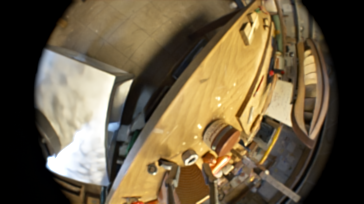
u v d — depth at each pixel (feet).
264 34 0.661
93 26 0.978
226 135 0.401
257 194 2.790
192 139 0.488
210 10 2.520
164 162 0.400
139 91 2.502
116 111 1.887
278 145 3.772
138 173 0.369
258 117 1.031
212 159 0.585
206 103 0.442
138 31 1.808
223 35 0.366
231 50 0.416
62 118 0.276
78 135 0.405
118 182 0.339
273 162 3.103
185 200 0.297
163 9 1.807
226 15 1.169
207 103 0.446
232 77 0.494
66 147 0.300
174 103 0.347
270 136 3.718
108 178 0.701
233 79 0.506
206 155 0.628
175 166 0.362
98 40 1.276
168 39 2.357
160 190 0.530
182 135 0.433
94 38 1.173
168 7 1.836
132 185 0.376
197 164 0.670
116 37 1.550
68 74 0.262
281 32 1.905
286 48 2.427
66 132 0.310
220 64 0.405
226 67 0.436
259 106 0.991
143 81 2.468
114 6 1.021
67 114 0.313
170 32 2.285
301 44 0.443
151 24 1.893
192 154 0.467
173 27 2.253
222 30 0.422
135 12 1.468
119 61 1.877
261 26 0.572
